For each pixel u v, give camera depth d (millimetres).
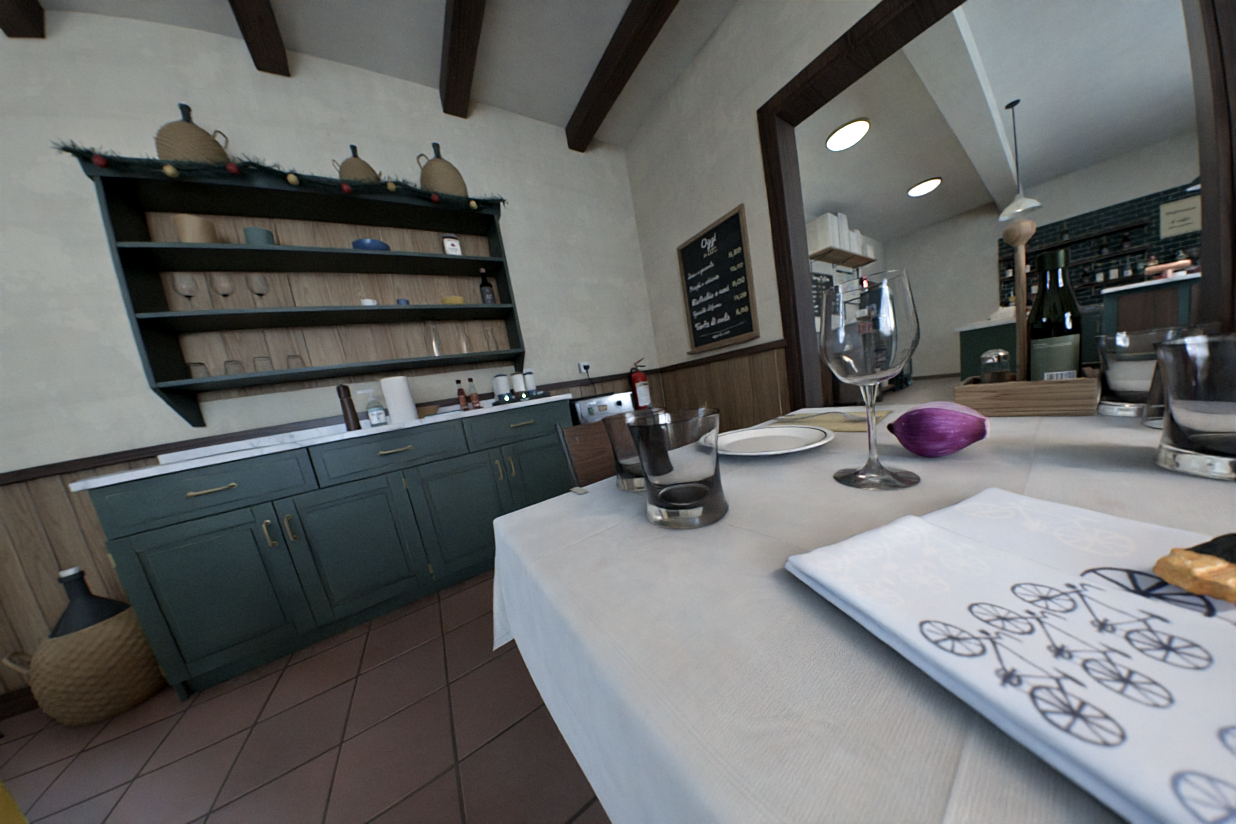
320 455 1296
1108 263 4215
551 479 1892
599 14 1652
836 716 110
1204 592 109
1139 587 125
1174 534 141
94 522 1211
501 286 2066
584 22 1680
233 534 1152
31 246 1079
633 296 2807
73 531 1175
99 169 1029
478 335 2082
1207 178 813
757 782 96
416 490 1499
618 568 234
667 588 201
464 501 1624
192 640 1086
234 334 1447
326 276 1637
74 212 1143
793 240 1808
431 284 1919
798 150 3100
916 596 138
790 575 192
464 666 1084
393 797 706
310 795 727
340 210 1565
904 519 196
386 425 1411
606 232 2633
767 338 2039
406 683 1045
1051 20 1929
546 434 1866
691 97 2070
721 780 98
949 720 101
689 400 2756
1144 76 2461
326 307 1461
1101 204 4140
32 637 1097
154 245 1141
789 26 1522
